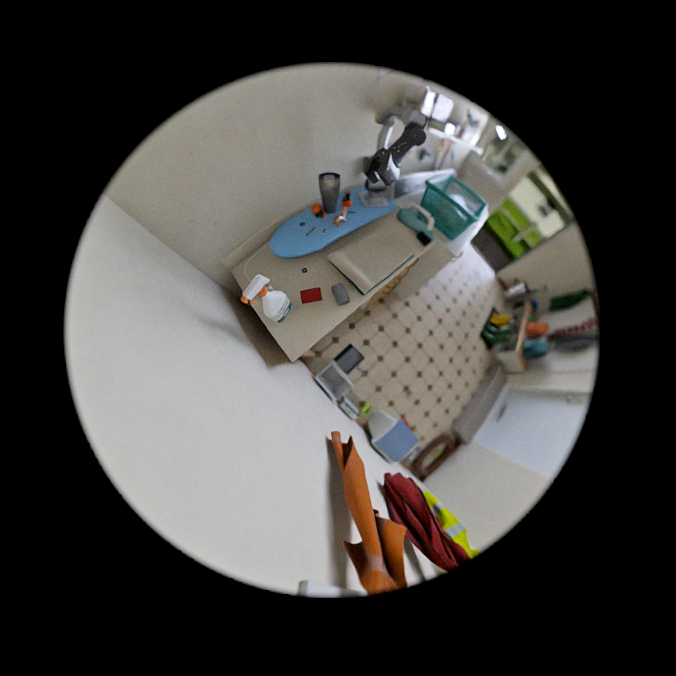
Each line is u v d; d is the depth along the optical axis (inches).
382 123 9.35
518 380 39.19
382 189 22.27
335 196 20.69
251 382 15.97
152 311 7.06
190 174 7.60
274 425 13.39
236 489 4.66
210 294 20.33
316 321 24.03
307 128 10.39
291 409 19.58
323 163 18.30
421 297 63.12
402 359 57.80
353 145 16.48
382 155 10.39
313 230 23.90
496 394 45.57
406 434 36.18
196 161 6.73
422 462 44.21
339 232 23.75
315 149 14.77
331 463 15.23
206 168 8.47
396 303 62.43
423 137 7.19
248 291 13.77
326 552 3.25
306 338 23.52
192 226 13.75
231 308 26.04
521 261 43.30
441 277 65.58
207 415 7.34
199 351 10.87
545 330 29.26
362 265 23.90
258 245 26.41
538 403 23.06
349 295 24.88
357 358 57.91
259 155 11.44
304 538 3.87
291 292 25.03
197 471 3.78
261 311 24.41
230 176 11.79
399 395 54.94
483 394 48.09
